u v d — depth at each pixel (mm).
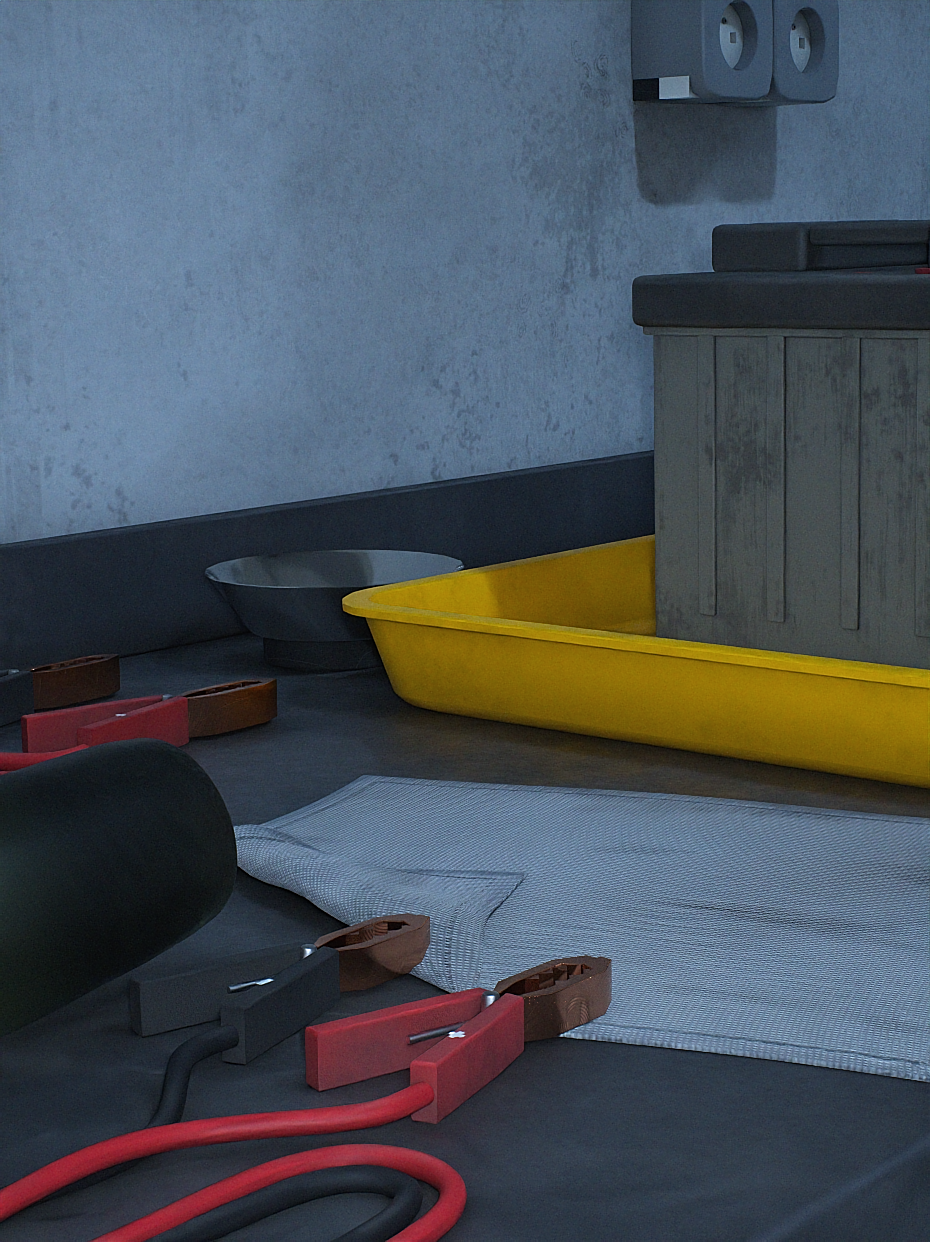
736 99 1366
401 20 1219
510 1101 535
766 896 689
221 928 672
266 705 940
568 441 1357
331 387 1205
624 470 1380
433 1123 522
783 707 838
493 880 705
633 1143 509
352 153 1201
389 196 1224
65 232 1065
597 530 1366
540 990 570
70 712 888
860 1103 529
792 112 1500
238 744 911
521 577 1060
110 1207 482
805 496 944
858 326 912
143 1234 459
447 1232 466
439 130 1249
